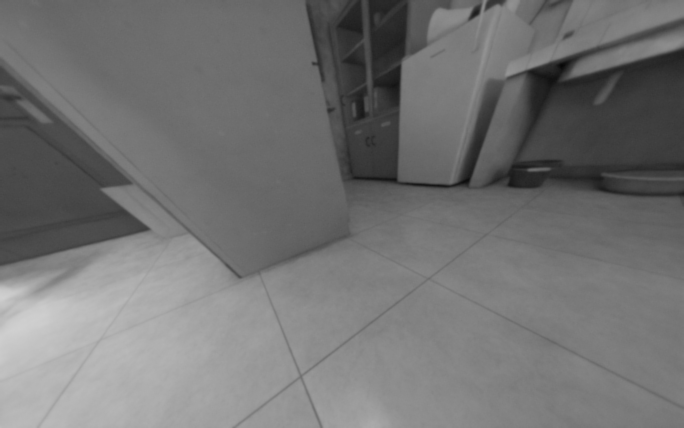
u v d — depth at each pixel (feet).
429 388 0.825
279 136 1.407
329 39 5.006
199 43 0.962
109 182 3.488
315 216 2.016
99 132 0.920
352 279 1.613
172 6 0.862
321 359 1.005
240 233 1.612
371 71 4.720
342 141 6.815
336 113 6.152
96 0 0.754
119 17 0.800
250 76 1.141
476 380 0.830
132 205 2.927
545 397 0.749
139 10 0.819
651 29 1.794
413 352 0.978
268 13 1.052
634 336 0.914
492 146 3.306
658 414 0.668
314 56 1.289
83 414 0.905
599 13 2.637
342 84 5.586
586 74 2.330
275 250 1.929
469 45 2.699
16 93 2.572
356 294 1.435
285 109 1.340
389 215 3.043
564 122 3.439
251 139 1.310
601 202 2.445
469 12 2.731
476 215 2.577
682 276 1.204
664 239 1.575
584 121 3.262
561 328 0.995
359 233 2.517
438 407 0.762
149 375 1.045
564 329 0.988
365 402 0.808
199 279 1.939
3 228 3.036
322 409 0.805
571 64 2.363
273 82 1.222
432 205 3.241
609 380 0.772
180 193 1.228
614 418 0.673
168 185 1.172
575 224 2.000
